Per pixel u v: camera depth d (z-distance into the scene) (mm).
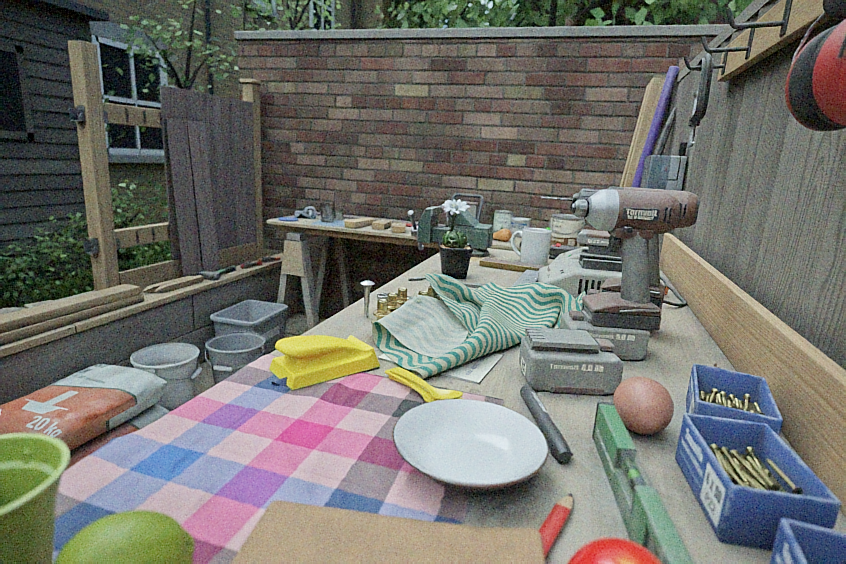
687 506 424
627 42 2633
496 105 2893
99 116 2191
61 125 3826
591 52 2688
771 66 864
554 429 500
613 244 725
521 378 655
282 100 3280
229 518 377
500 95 2873
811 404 499
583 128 2783
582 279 1013
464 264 1160
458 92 2940
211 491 406
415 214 3181
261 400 556
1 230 3522
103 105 2226
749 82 970
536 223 2969
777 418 489
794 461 418
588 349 616
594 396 616
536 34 2737
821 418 477
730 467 449
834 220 582
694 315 990
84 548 269
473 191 3040
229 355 2299
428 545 358
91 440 1736
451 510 400
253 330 2599
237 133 3077
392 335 748
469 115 2950
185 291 2496
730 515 378
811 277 616
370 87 3089
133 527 282
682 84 1719
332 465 449
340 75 3128
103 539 273
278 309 2906
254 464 443
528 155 2904
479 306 892
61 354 1928
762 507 372
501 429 490
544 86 2798
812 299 609
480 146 2969
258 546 347
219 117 2905
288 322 3406
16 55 3457
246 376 611
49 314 1890
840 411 447
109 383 1857
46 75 3677
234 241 3172
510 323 814
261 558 337
